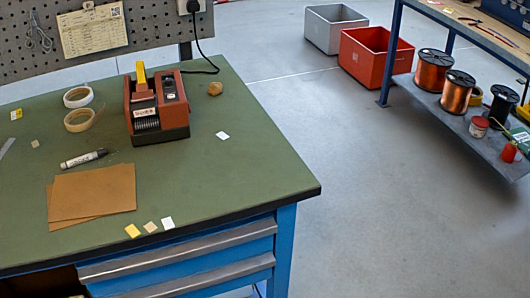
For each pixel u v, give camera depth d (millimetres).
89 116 1058
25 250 682
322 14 3405
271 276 1045
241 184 850
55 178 845
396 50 2613
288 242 977
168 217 772
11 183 834
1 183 832
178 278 901
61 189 817
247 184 850
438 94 2319
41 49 1103
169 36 1282
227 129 1007
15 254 671
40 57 1116
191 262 881
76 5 1075
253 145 956
